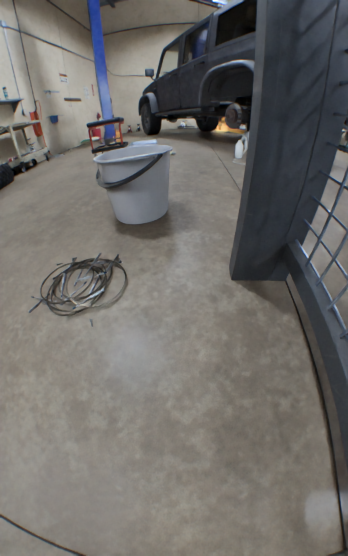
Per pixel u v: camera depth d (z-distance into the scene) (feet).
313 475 0.519
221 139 8.979
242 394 0.891
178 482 0.589
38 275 1.606
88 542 0.333
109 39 10.880
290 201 0.967
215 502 0.508
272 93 0.575
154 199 1.979
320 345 0.771
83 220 2.342
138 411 0.846
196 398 0.894
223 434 0.750
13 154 7.392
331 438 0.634
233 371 0.990
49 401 0.837
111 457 0.664
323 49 0.365
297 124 0.657
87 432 0.744
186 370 1.010
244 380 0.946
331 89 0.488
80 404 0.849
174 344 1.129
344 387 0.548
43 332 1.169
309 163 0.788
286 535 0.336
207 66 4.958
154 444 0.725
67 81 9.607
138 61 13.168
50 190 3.697
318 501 0.417
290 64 0.458
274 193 0.946
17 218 2.742
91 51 10.744
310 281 0.932
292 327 1.158
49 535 0.316
